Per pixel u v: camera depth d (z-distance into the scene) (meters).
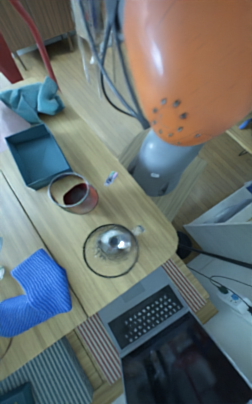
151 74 0.150
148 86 0.161
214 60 0.121
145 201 0.326
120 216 0.316
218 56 0.119
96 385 0.466
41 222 0.309
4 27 1.121
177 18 0.114
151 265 0.290
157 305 0.484
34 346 0.251
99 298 0.272
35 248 0.295
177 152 0.322
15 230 0.304
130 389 0.360
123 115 1.316
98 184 0.335
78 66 1.478
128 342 0.456
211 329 0.493
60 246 0.297
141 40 0.141
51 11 1.181
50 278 0.266
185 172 0.551
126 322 0.469
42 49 0.533
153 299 0.489
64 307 0.254
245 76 0.129
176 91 0.143
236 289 0.580
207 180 1.152
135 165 0.454
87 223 0.310
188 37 0.117
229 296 0.500
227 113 0.150
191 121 0.160
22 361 0.246
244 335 0.421
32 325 0.255
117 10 0.158
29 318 0.256
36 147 0.356
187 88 0.137
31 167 0.341
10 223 0.308
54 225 0.308
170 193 0.528
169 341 0.417
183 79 0.134
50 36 1.303
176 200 0.521
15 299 0.262
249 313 0.439
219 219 0.788
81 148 0.361
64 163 0.345
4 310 0.257
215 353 0.348
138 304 0.484
